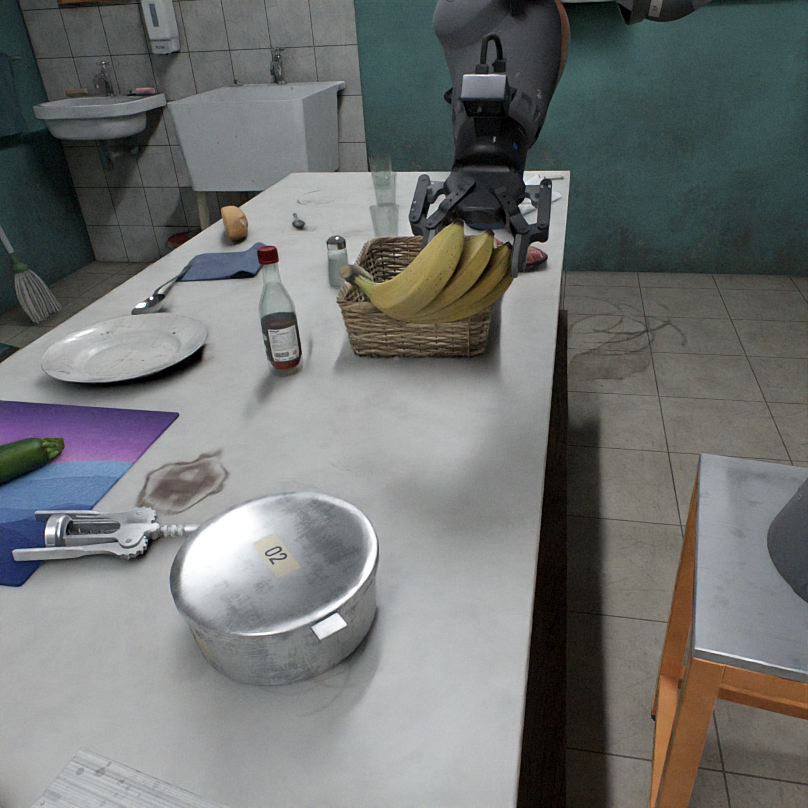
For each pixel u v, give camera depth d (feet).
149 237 12.186
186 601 1.672
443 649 1.779
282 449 2.606
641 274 10.724
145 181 11.656
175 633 1.870
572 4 9.168
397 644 1.800
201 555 1.817
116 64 10.748
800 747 4.092
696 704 2.528
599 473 6.460
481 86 2.108
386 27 9.751
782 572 2.639
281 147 8.942
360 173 6.535
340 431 2.692
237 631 1.585
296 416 2.806
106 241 12.400
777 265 10.343
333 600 1.650
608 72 9.489
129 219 12.082
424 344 3.136
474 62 2.374
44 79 11.100
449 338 3.103
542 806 2.442
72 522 2.184
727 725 4.235
